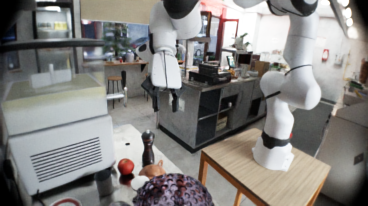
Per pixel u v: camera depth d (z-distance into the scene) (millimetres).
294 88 594
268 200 569
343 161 1415
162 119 2675
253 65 3568
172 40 536
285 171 713
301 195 588
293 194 593
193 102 2063
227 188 1781
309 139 2842
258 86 2911
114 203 503
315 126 3361
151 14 558
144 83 491
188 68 4035
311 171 713
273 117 687
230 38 6167
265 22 6145
